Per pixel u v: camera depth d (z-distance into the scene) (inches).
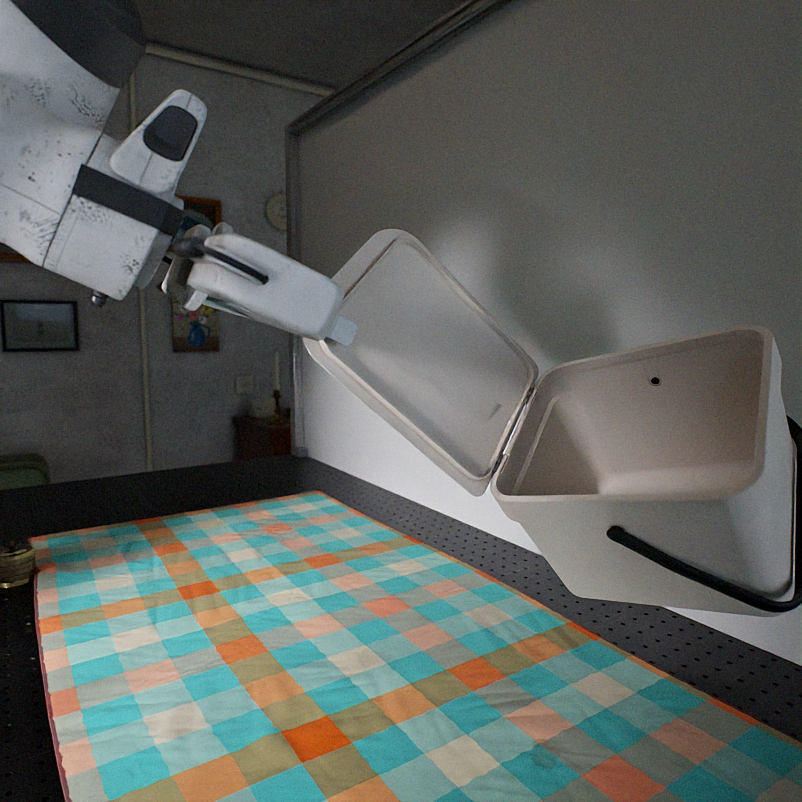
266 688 25.52
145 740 22.31
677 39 30.37
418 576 36.94
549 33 37.14
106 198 13.03
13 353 92.06
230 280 12.81
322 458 67.78
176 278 16.73
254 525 46.30
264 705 24.38
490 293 43.03
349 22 92.13
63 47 14.19
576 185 36.14
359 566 38.46
